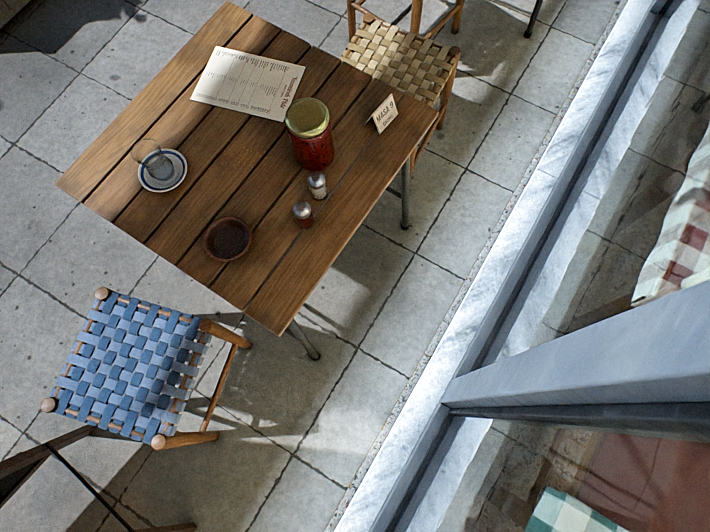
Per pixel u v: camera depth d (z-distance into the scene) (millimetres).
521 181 1793
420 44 1485
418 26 1668
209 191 1031
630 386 280
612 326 338
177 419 1178
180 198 1030
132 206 1024
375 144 1056
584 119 1284
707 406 233
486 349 1044
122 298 1260
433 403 1072
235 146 1063
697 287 254
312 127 896
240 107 1090
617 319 337
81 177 1047
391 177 1032
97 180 1044
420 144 1674
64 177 1048
